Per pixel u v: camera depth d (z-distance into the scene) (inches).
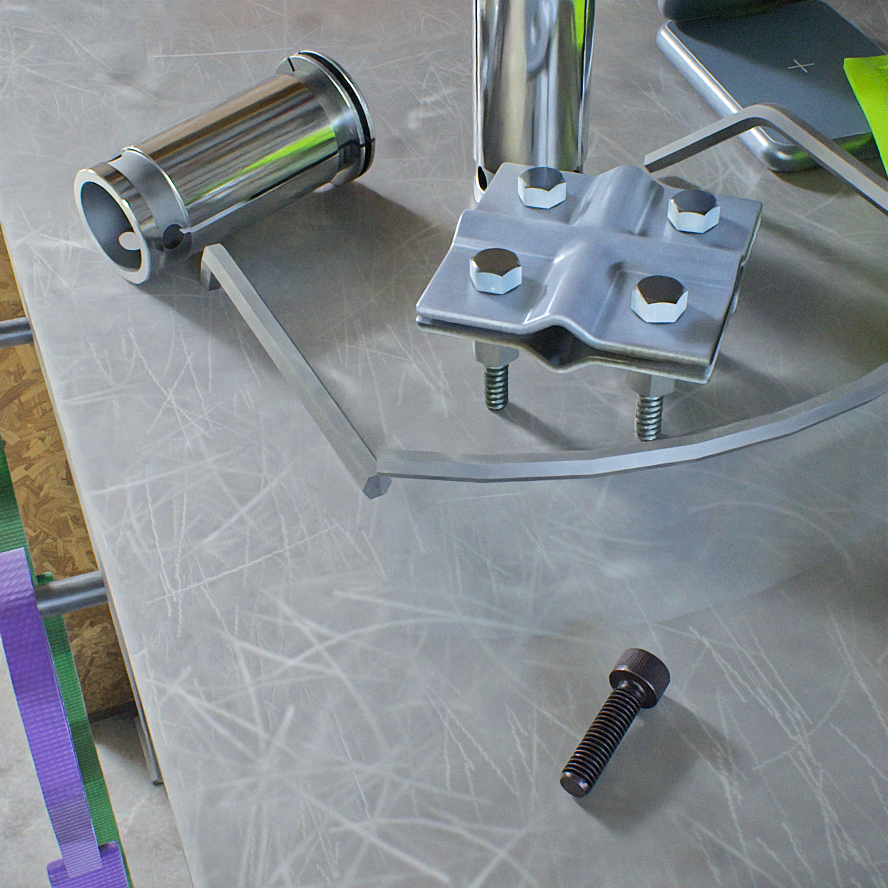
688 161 16.16
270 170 14.49
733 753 9.89
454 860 9.28
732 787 9.67
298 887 9.15
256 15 19.37
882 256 14.60
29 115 17.25
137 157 13.97
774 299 14.05
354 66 18.16
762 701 10.23
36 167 16.29
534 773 9.78
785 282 14.28
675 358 11.21
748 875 9.16
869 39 17.59
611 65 18.04
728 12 18.13
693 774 9.76
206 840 9.43
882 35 18.51
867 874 9.16
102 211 14.57
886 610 10.88
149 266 13.94
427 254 14.80
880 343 13.47
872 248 14.71
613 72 17.90
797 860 9.24
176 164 13.94
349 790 9.70
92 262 14.78
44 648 15.75
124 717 54.69
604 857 9.28
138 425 12.73
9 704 55.25
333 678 10.45
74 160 16.41
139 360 13.47
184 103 17.45
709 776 9.74
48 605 16.26
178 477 12.19
